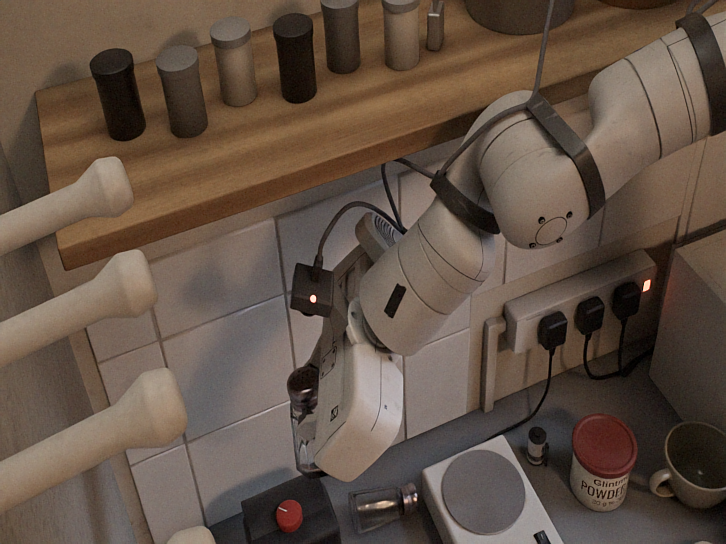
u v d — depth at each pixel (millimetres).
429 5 814
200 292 936
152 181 657
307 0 810
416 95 714
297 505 1008
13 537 451
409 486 1135
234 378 1025
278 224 929
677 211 1191
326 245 972
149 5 754
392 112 700
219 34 688
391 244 762
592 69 723
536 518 1074
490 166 637
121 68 662
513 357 1230
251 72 711
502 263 1106
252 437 1093
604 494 1111
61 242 616
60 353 810
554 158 609
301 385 791
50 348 752
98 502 826
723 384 1112
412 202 989
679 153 1128
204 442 1063
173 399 290
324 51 770
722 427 1137
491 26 773
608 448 1107
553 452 1198
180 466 1068
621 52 737
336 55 733
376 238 754
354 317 750
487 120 646
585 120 1029
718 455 1138
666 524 1117
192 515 1126
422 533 1127
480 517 1075
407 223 1003
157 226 634
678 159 1133
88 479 793
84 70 762
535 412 1230
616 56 733
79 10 733
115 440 290
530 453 1176
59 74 755
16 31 723
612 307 1193
